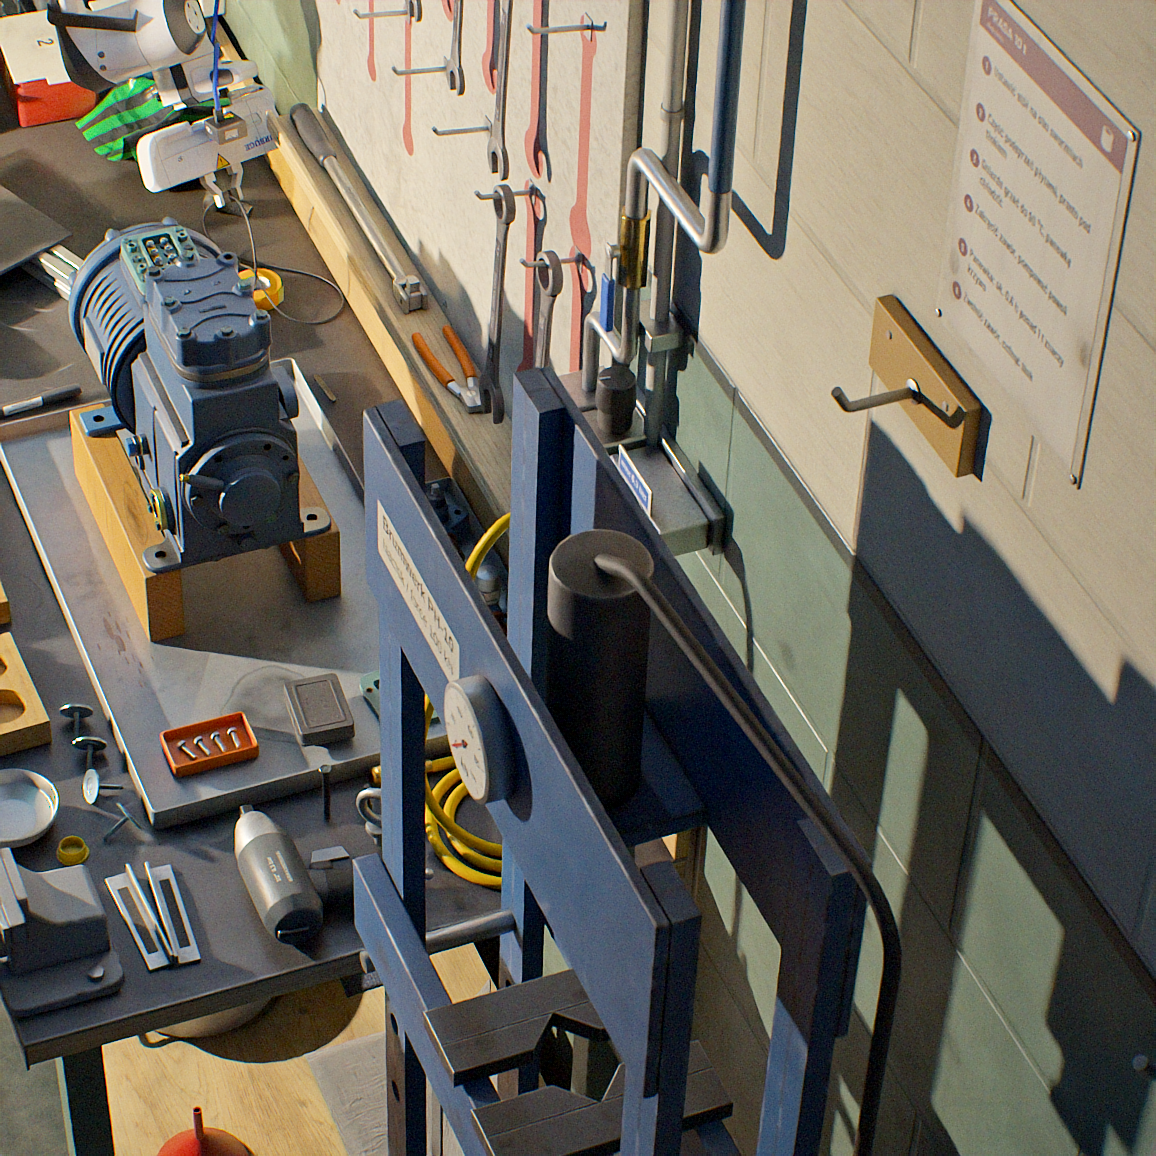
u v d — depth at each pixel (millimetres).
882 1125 2980
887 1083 2942
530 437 2695
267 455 3391
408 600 2656
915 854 2748
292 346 3959
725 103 2626
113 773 3375
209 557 3480
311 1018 3975
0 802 3321
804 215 2648
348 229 3788
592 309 3168
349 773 3373
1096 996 2461
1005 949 2610
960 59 2304
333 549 3548
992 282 2338
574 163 3115
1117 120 2100
